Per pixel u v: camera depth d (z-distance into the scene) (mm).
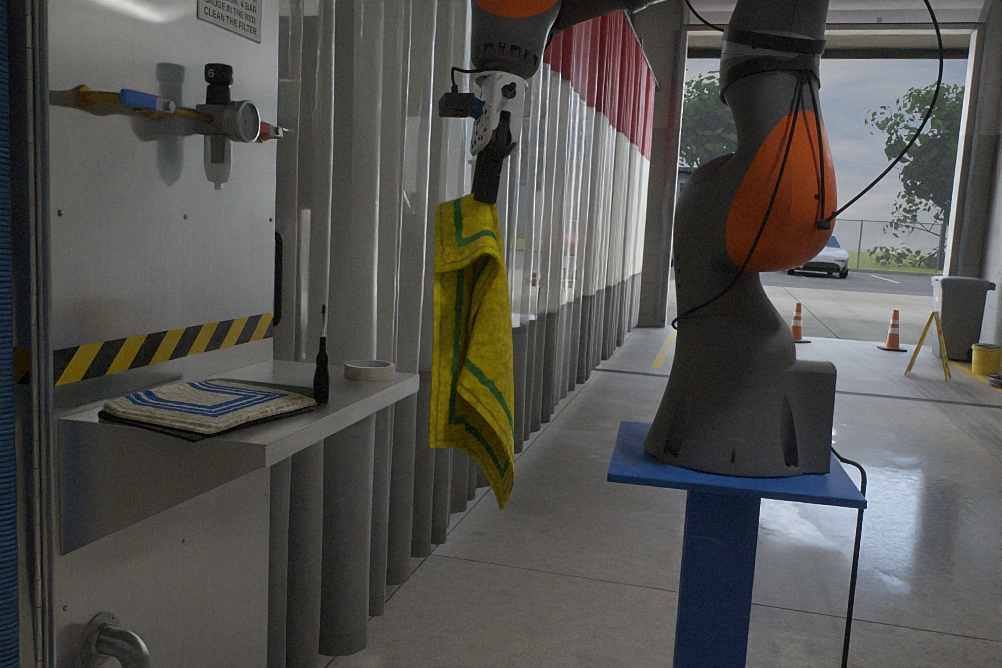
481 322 1172
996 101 9724
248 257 1628
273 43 1652
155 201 1350
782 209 1120
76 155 1179
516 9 1158
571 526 3520
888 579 3136
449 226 1185
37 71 1120
